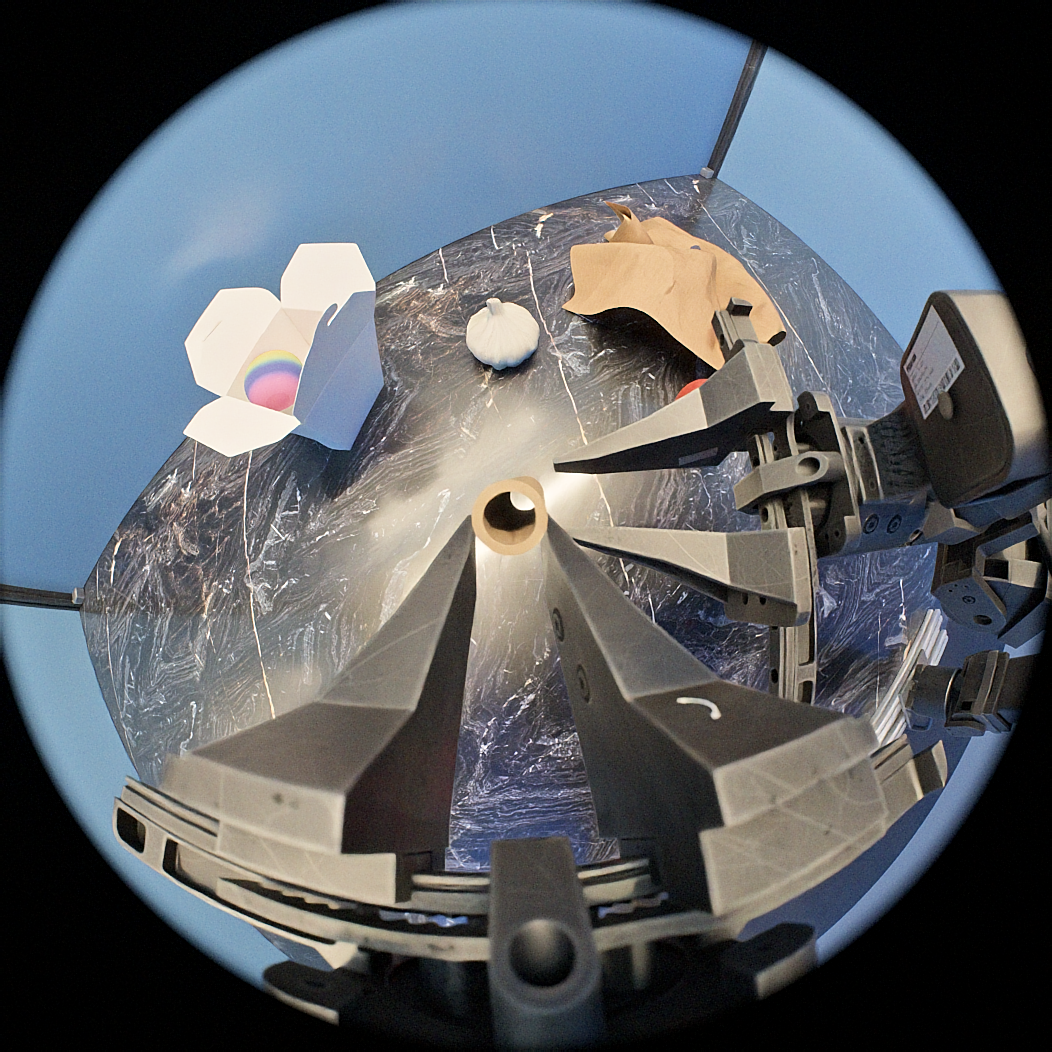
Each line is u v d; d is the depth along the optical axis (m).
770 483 0.103
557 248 0.345
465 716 0.250
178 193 0.106
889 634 0.254
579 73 0.178
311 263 0.203
